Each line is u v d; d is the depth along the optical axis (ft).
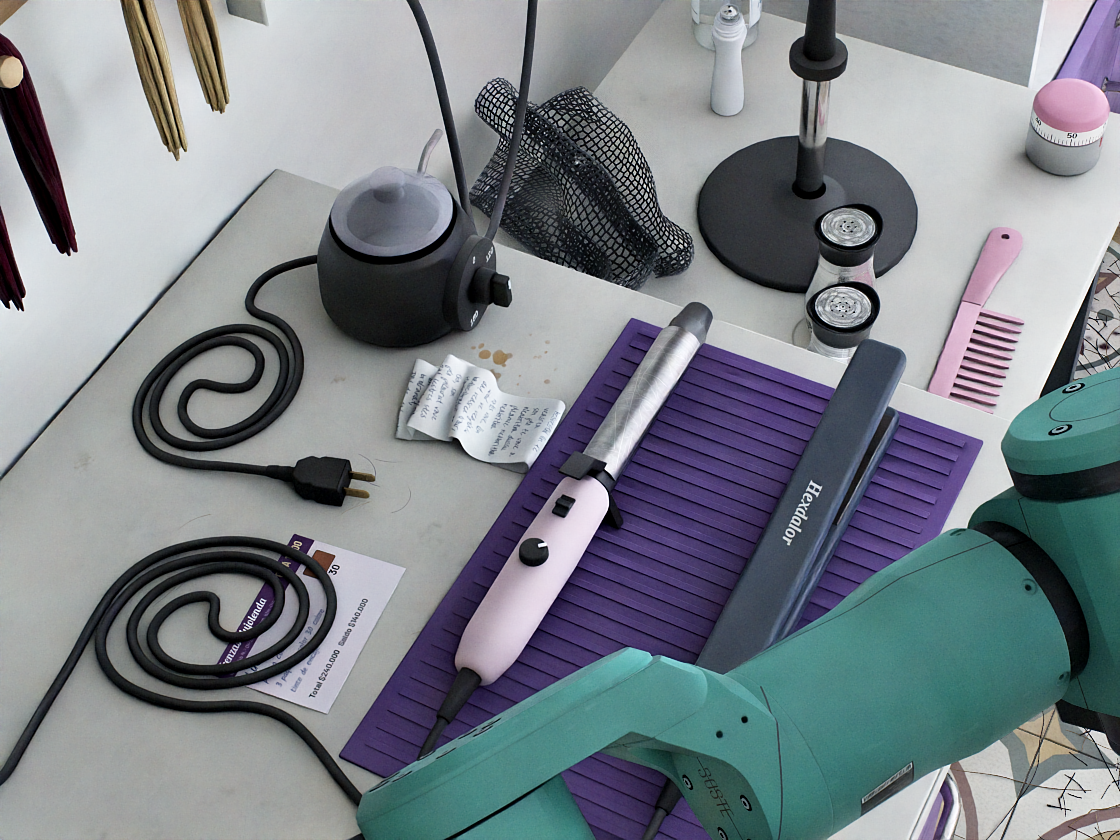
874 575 2.143
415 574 3.562
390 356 3.928
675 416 3.773
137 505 3.701
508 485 3.691
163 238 4.030
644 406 3.623
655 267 4.755
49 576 3.598
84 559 3.621
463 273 3.826
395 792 1.871
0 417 3.715
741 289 4.819
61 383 3.867
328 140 4.536
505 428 3.779
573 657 3.410
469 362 3.907
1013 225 4.924
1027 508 2.104
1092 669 2.132
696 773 2.064
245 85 4.118
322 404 3.850
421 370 3.823
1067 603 2.091
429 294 3.821
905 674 2.016
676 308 3.979
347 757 3.300
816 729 1.973
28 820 3.256
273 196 4.264
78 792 3.289
